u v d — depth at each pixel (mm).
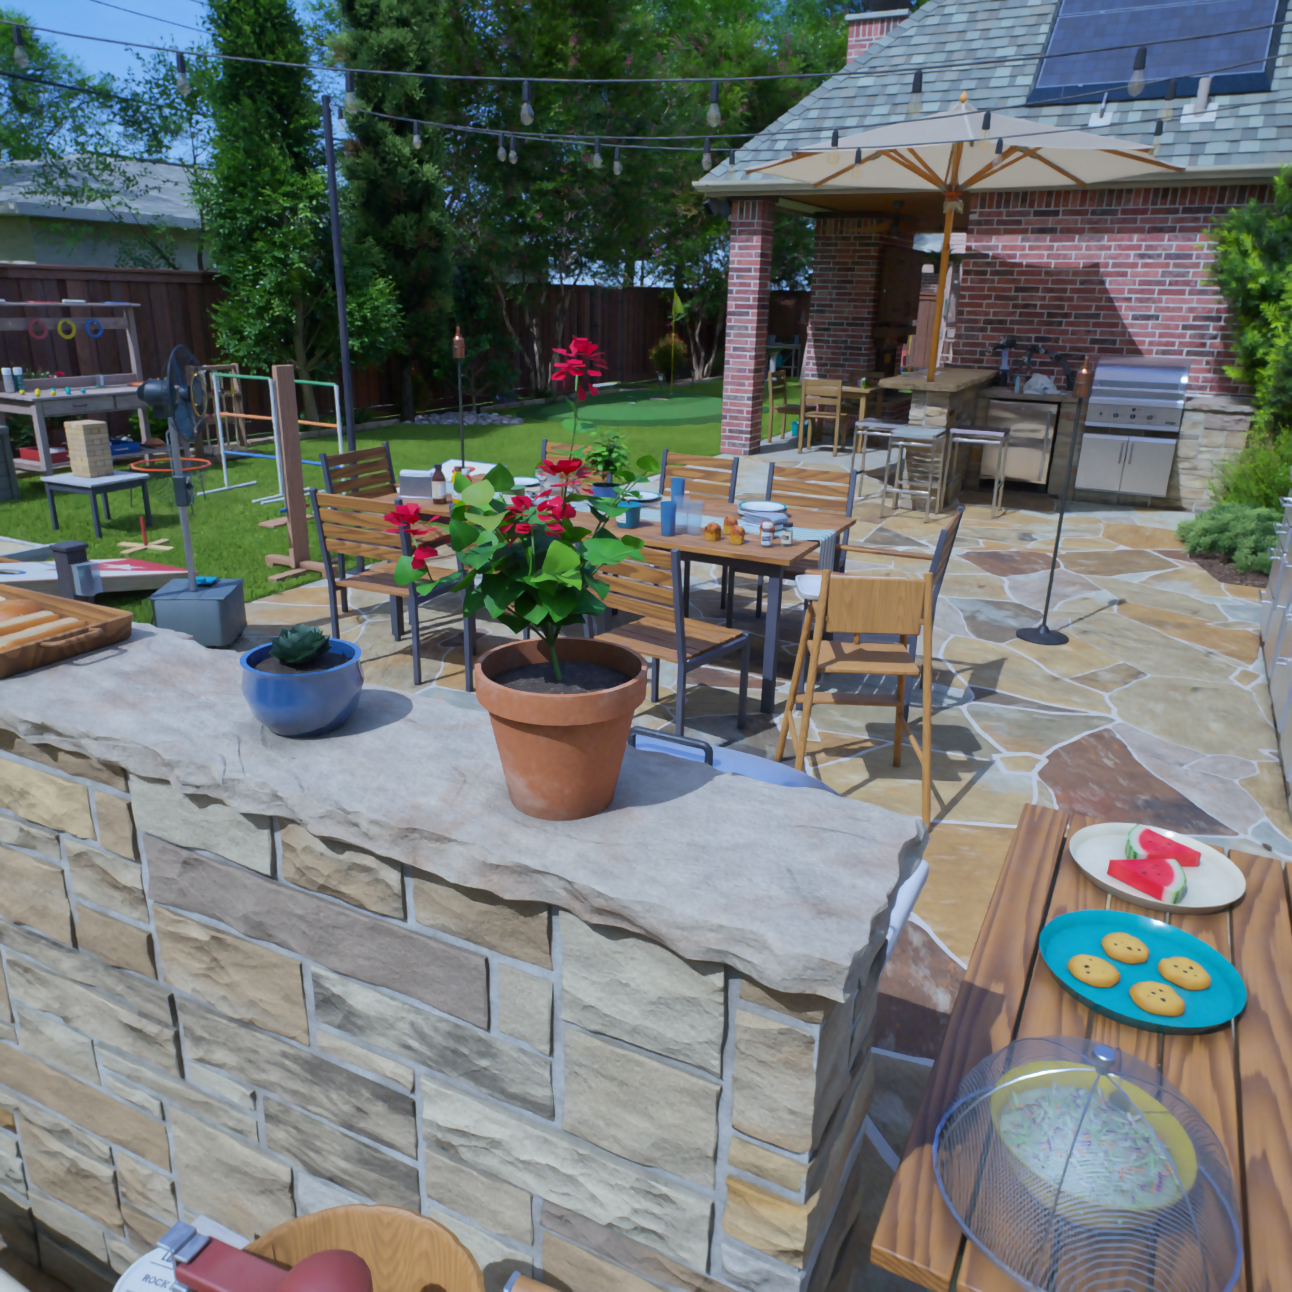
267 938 1384
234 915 1398
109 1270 1872
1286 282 8191
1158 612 6323
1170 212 9438
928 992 2826
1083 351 10063
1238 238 8639
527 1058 1219
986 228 10147
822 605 3492
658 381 21235
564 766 1148
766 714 4644
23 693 1511
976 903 3243
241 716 1450
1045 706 4822
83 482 7286
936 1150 1275
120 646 1710
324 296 11123
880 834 1177
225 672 1610
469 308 14748
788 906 1035
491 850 1122
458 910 1194
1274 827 3777
